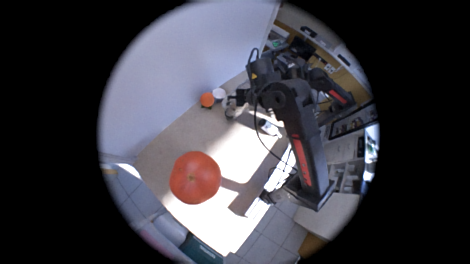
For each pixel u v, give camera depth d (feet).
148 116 1.489
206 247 2.570
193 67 1.595
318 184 0.560
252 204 1.758
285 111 0.569
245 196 1.908
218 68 2.149
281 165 2.147
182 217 1.554
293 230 4.197
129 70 0.827
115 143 1.174
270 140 2.443
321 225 2.855
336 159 4.474
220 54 1.852
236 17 1.365
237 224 1.687
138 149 1.702
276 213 4.416
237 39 1.845
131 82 0.932
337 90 1.021
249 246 3.660
